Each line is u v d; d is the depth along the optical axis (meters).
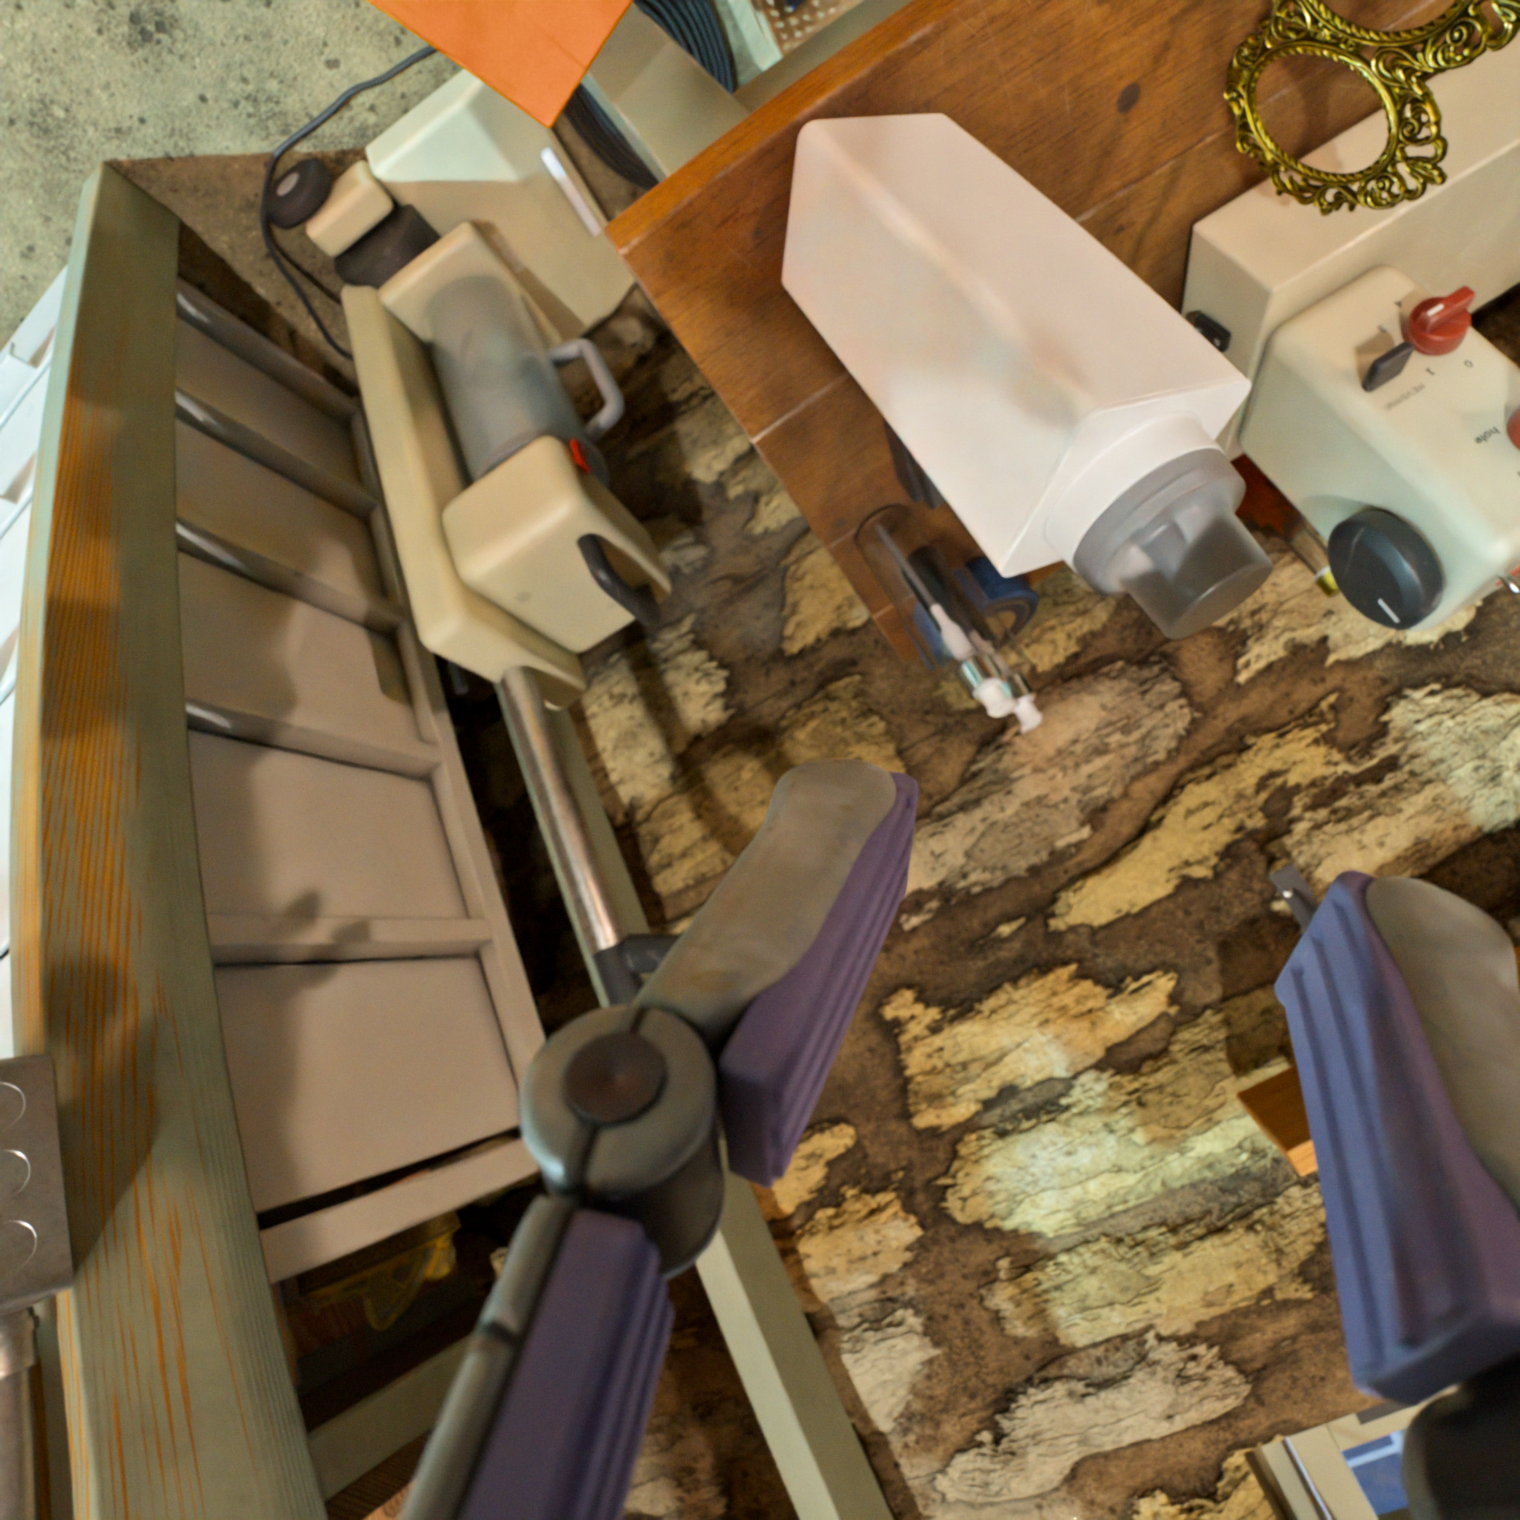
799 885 0.056
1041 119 0.302
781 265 0.320
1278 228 0.366
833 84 0.261
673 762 0.950
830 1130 0.755
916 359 0.255
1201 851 0.671
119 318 0.564
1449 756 0.602
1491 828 0.590
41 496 0.442
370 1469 0.328
